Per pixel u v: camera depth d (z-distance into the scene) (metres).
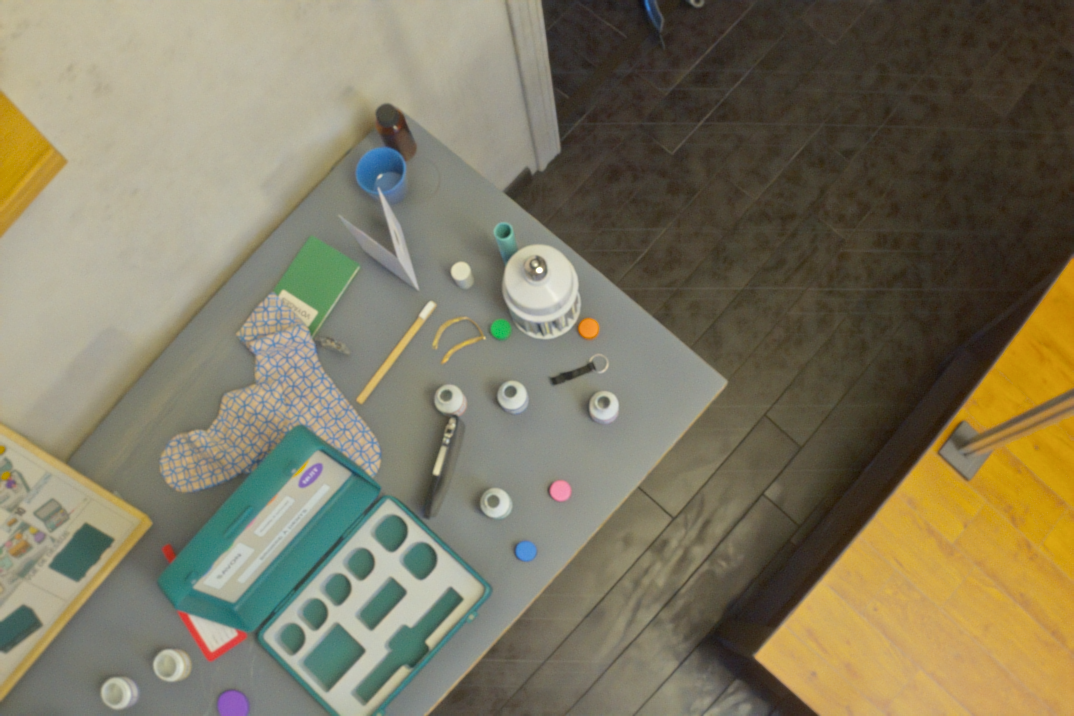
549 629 2.108
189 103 1.192
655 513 2.143
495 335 1.450
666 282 2.249
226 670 1.393
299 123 1.424
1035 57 2.297
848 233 2.239
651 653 2.081
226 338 1.500
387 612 1.390
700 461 2.158
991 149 2.255
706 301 2.232
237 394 1.460
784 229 2.253
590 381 1.441
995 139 2.259
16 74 0.927
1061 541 1.302
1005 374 1.360
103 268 1.279
